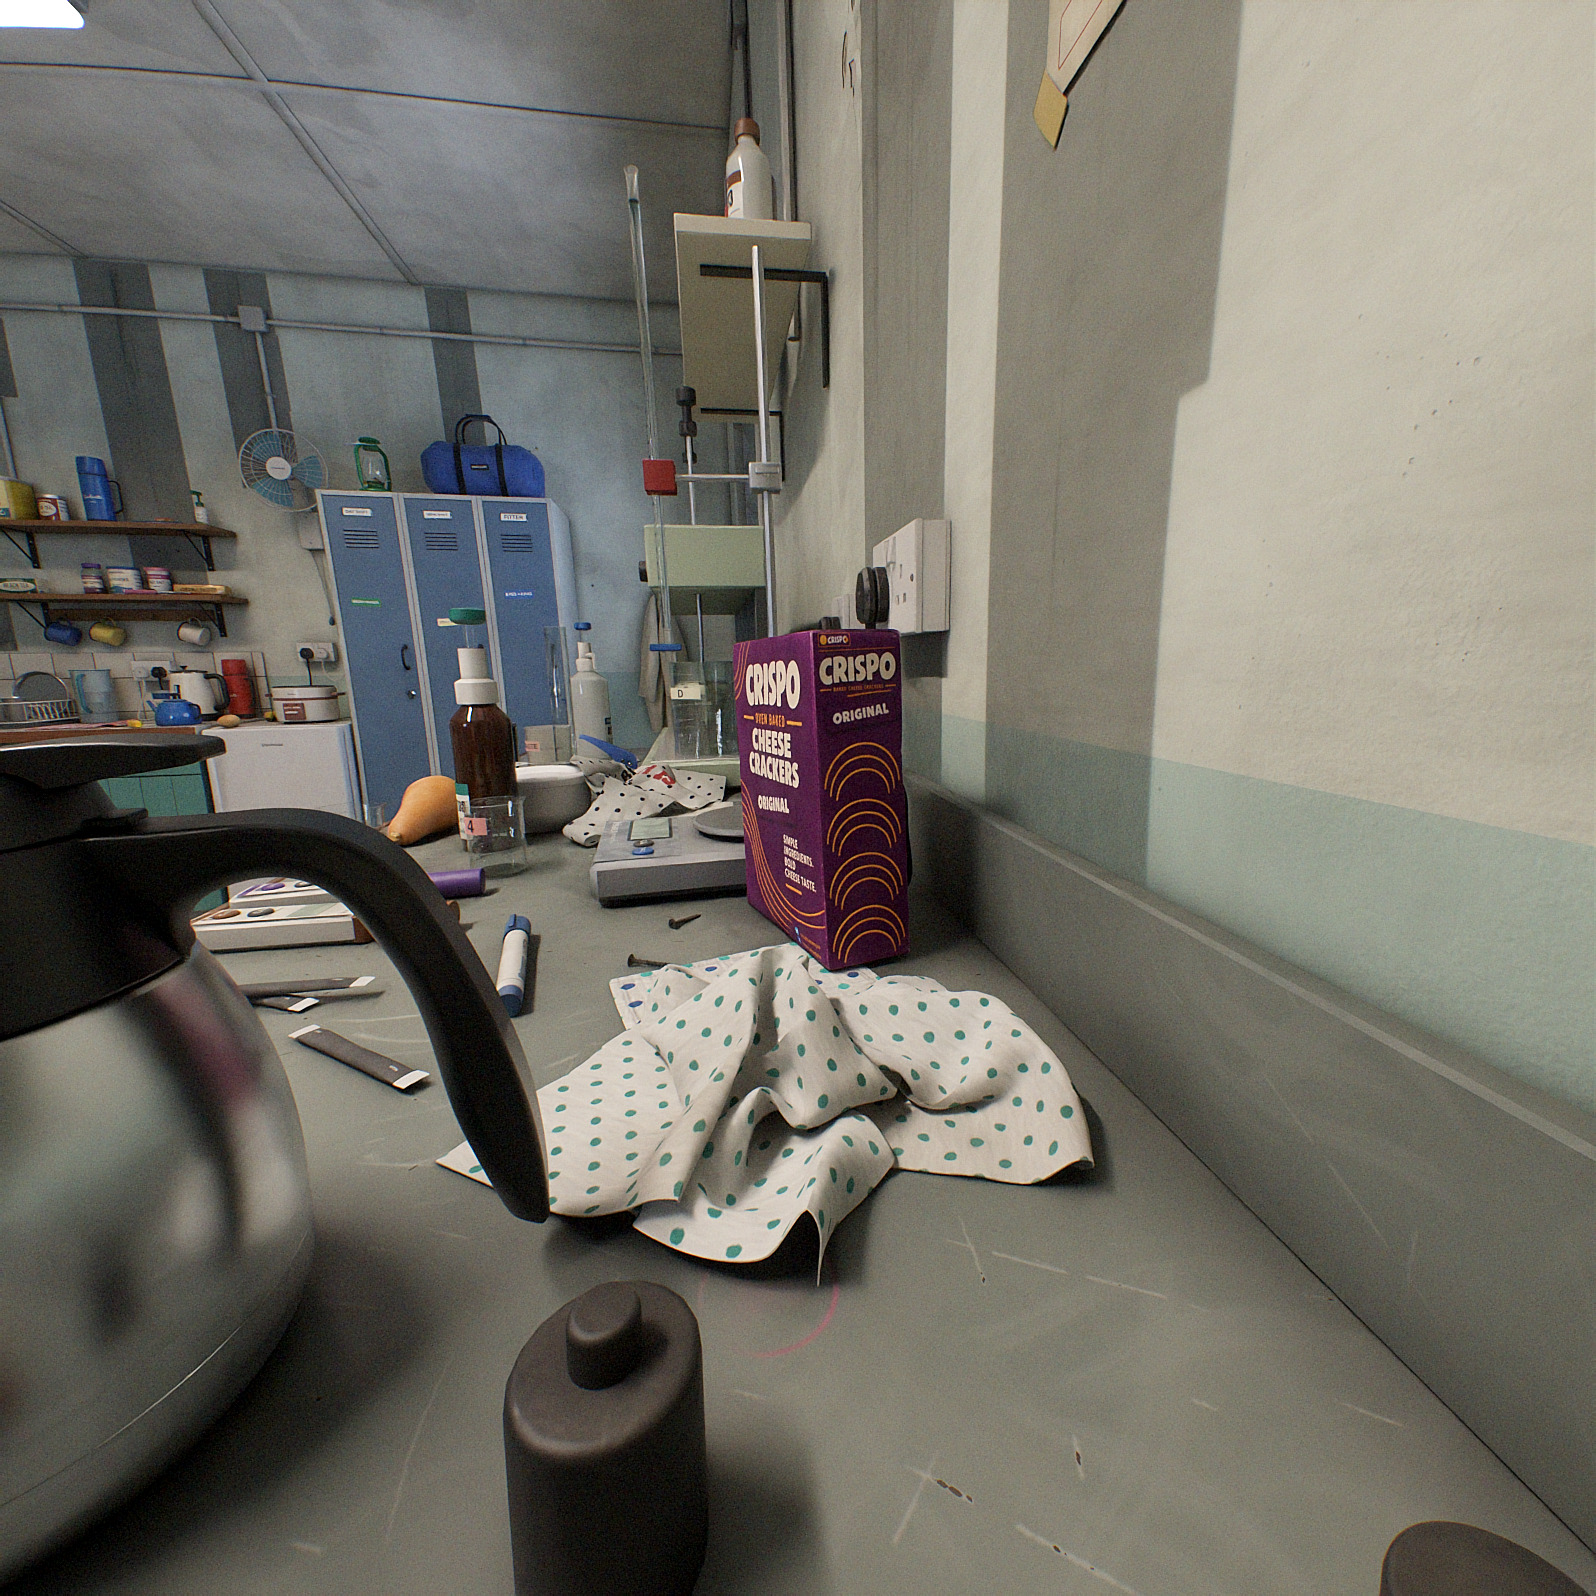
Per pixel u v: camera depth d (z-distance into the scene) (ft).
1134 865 1.194
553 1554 0.523
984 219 1.684
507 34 7.185
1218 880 1.008
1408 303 0.733
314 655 12.066
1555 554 0.621
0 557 11.415
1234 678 0.960
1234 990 0.906
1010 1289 0.809
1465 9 0.676
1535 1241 0.609
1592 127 0.588
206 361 11.398
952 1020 1.188
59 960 0.615
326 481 11.841
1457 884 0.707
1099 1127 1.065
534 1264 0.862
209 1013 0.715
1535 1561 0.355
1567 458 0.611
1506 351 0.652
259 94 7.923
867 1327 0.769
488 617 11.095
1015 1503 0.622
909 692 2.406
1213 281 0.984
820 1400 0.701
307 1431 0.700
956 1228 0.889
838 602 2.940
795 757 1.569
